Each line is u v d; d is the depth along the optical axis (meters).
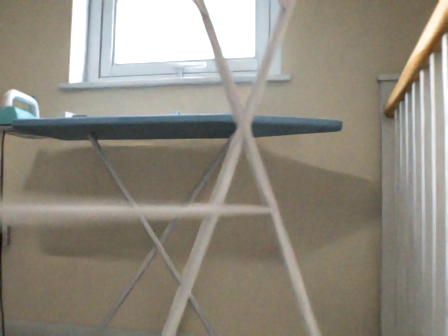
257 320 1.978
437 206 1.052
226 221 2.030
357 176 1.938
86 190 2.163
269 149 2.014
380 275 1.895
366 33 1.967
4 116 1.835
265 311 1.974
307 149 1.984
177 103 2.106
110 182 2.143
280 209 1.989
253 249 2.000
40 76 2.248
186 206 0.297
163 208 0.260
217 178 2.049
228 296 2.007
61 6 2.251
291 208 1.981
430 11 1.922
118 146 2.147
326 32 2.000
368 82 1.953
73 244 2.159
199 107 2.085
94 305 2.120
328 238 1.944
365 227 1.919
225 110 2.062
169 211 0.267
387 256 1.852
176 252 2.063
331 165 1.961
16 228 2.221
